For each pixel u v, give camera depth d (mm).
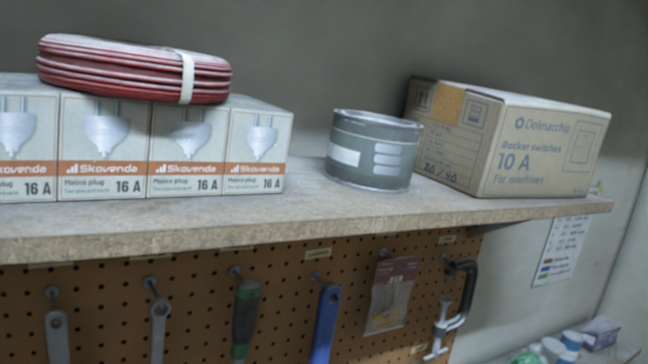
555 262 1119
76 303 466
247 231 327
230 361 608
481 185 527
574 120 584
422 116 611
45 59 292
